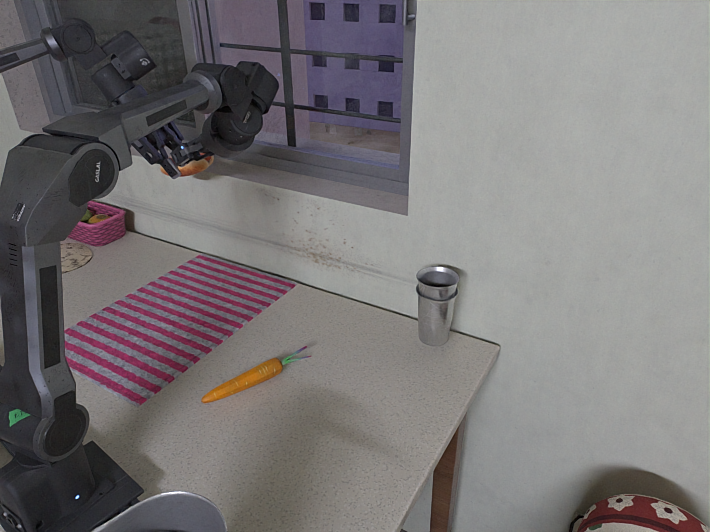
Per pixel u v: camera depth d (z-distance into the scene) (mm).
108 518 658
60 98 1539
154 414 834
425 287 879
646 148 744
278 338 998
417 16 824
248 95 811
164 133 1070
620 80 726
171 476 735
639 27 692
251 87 824
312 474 734
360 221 1041
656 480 955
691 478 920
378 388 879
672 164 737
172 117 685
